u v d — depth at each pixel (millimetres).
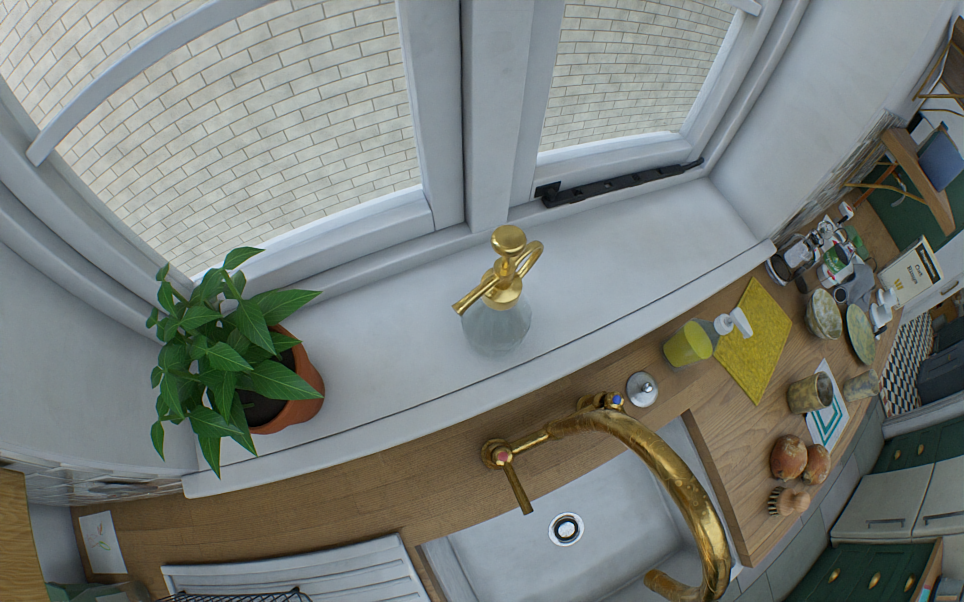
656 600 445
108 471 171
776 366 559
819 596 579
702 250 458
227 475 296
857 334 582
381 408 350
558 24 221
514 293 283
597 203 477
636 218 481
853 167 377
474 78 228
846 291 591
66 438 115
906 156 205
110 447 167
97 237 171
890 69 120
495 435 515
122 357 230
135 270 228
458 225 429
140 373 254
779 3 207
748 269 448
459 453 500
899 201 666
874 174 833
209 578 333
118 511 349
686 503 163
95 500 280
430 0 174
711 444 494
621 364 570
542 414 531
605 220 476
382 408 350
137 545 325
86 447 135
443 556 520
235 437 199
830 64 208
